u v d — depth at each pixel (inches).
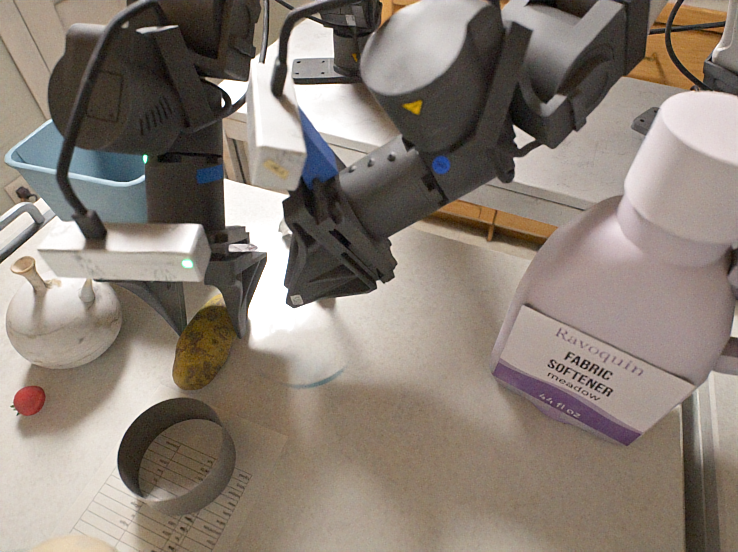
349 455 14.27
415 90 8.58
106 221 17.70
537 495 13.49
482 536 12.79
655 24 42.71
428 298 18.25
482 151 10.20
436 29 8.80
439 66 8.47
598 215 10.97
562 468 13.99
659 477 13.78
